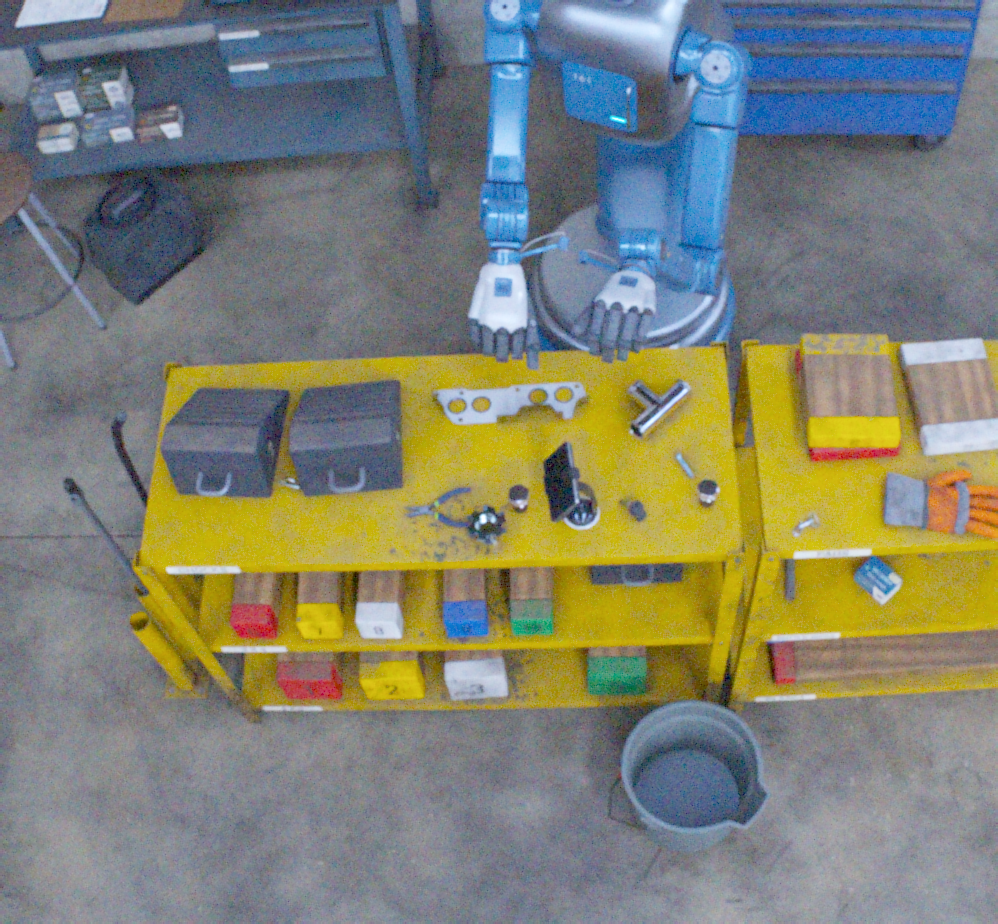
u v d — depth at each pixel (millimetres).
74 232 4335
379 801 3270
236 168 4416
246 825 3258
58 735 3414
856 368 2612
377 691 3230
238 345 4027
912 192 4149
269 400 2688
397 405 2672
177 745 3381
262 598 2908
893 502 2511
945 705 3276
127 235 3904
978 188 4142
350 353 3978
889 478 2543
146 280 4108
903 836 3112
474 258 4128
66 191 4440
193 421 2598
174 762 3357
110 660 3519
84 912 3157
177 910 3150
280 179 4371
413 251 4161
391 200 4279
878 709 3289
